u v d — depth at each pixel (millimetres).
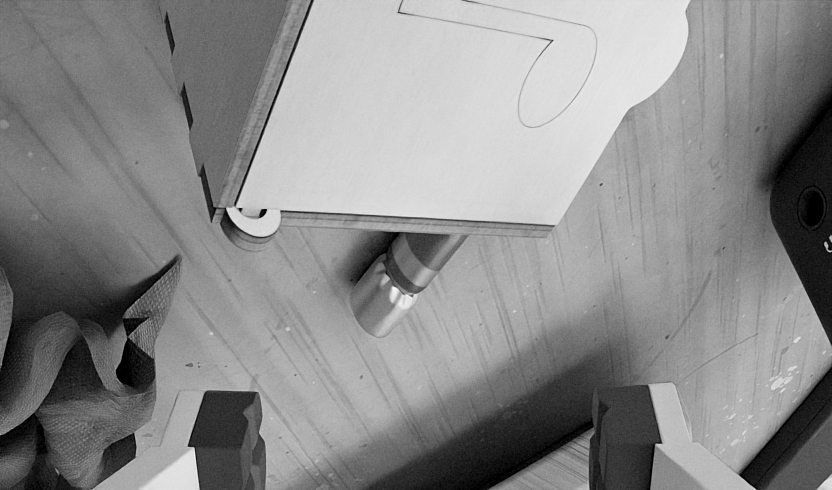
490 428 323
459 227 161
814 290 237
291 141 140
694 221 267
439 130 144
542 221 165
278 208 149
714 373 341
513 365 297
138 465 163
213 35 147
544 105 145
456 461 334
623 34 138
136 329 222
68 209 212
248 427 169
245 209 147
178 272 230
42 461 268
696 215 265
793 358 354
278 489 318
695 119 235
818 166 237
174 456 164
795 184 244
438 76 137
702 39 214
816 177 238
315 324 259
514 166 153
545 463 290
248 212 148
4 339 193
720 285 296
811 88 236
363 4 125
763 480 413
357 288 244
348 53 131
